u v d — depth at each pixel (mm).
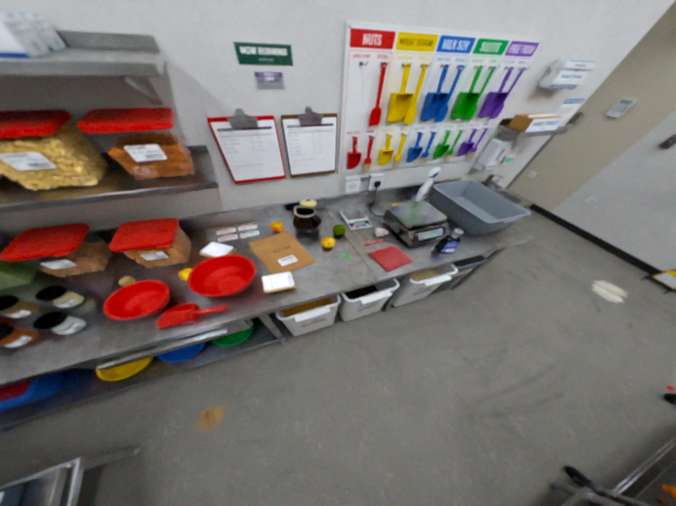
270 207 1227
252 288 947
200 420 1269
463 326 1772
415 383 1464
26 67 422
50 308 835
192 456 1163
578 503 982
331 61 790
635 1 976
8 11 473
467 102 1085
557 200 2776
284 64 753
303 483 1117
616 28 1052
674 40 1748
